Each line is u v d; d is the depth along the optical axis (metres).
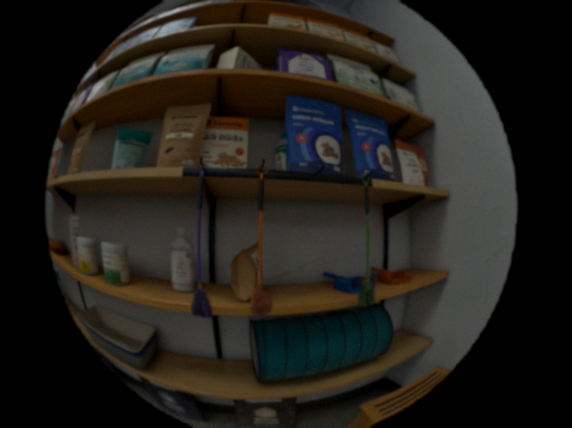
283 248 0.850
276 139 0.901
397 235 0.968
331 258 0.884
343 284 0.718
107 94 0.480
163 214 0.771
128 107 0.638
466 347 0.310
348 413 0.603
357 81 0.720
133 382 0.521
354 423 0.340
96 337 0.350
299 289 0.718
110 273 0.468
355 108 0.778
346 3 1.143
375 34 0.860
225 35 0.671
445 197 0.739
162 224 0.765
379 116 0.811
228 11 0.733
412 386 0.373
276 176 0.563
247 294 0.555
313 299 0.586
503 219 0.351
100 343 0.354
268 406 0.552
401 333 0.841
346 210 0.924
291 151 0.667
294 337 0.588
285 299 0.593
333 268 0.880
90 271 0.457
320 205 0.902
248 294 0.556
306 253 0.865
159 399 0.412
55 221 0.562
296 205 0.882
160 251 0.750
